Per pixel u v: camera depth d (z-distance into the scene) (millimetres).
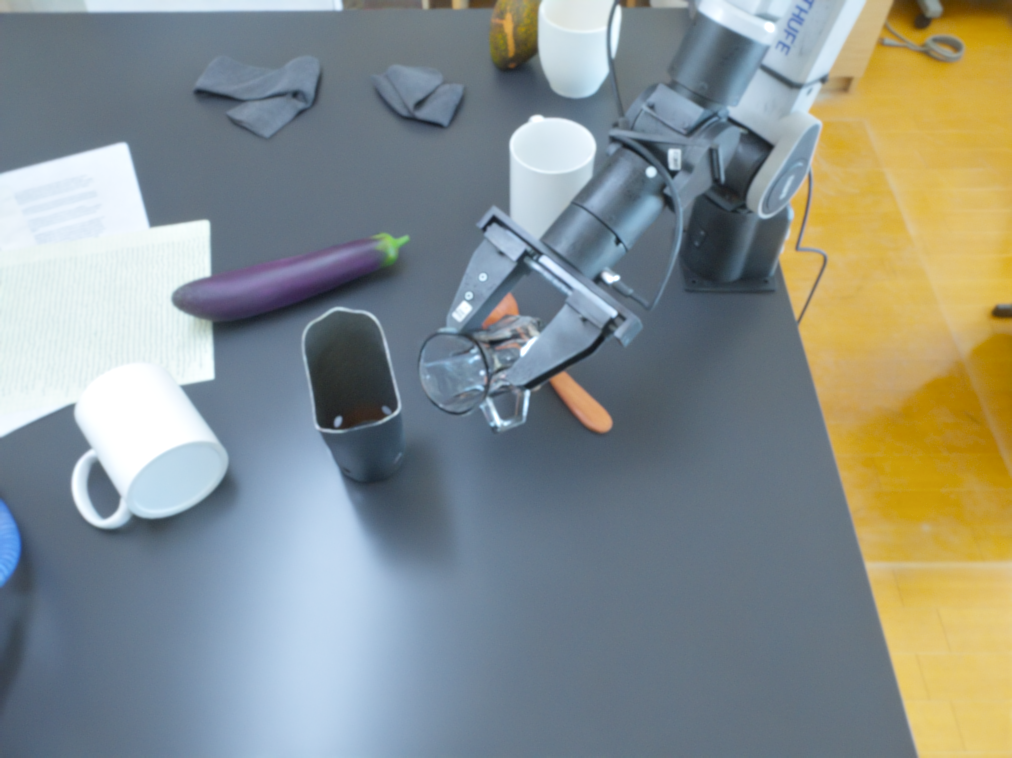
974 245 1884
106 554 629
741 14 539
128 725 556
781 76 637
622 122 604
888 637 1353
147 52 1026
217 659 582
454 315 621
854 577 615
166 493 625
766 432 691
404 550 630
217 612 602
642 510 649
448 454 680
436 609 602
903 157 2068
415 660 580
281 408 708
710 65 557
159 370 655
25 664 580
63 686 571
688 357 738
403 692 568
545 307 774
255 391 719
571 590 610
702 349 744
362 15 1074
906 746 545
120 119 947
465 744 548
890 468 1540
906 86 2244
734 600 605
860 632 590
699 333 755
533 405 708
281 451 683
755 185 675
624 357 739
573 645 586
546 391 717
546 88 977
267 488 662
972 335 1728
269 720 557
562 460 676
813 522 642
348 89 979
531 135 794
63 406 711
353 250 763
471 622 596
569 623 596
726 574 617
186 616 600
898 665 1326
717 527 640
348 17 1071
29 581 617
